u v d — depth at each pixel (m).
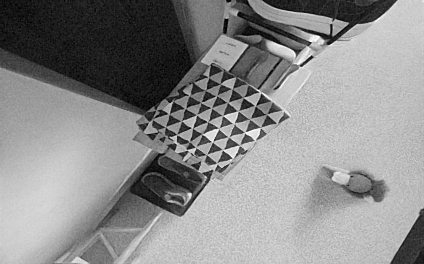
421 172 0.809
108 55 0.212
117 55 0.224
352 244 0.772
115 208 0.788
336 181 0.728
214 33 0.483
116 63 0.232
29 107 0.185
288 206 0.790
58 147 0.261
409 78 0.862
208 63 0.343
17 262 0.389
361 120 0.837
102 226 0.648
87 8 0.161
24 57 0.140
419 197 0.796
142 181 0.744
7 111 0.169
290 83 0.340
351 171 0.809
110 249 0.624
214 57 0.343
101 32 0.186
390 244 0.772
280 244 0.772
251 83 0.340
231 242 0.772
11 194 0.243
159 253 0.767
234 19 0.546
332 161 0.814
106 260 0.763
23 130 0.196
